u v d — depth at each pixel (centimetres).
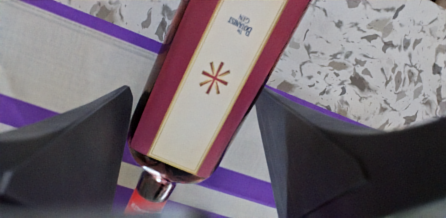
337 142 7.0
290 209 10.3
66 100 15.4
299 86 16.8
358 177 6.0
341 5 15.8
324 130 7.6
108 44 14.9
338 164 6.8
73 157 7.8
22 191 5.6
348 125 8.0
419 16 16.4
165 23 15.0
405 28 16.5
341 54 16.5
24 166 5.6
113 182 11.5
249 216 18.7
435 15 16.5
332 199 7.2
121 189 17.2
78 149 8.1
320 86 16.9
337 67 16.7
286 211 10.8
